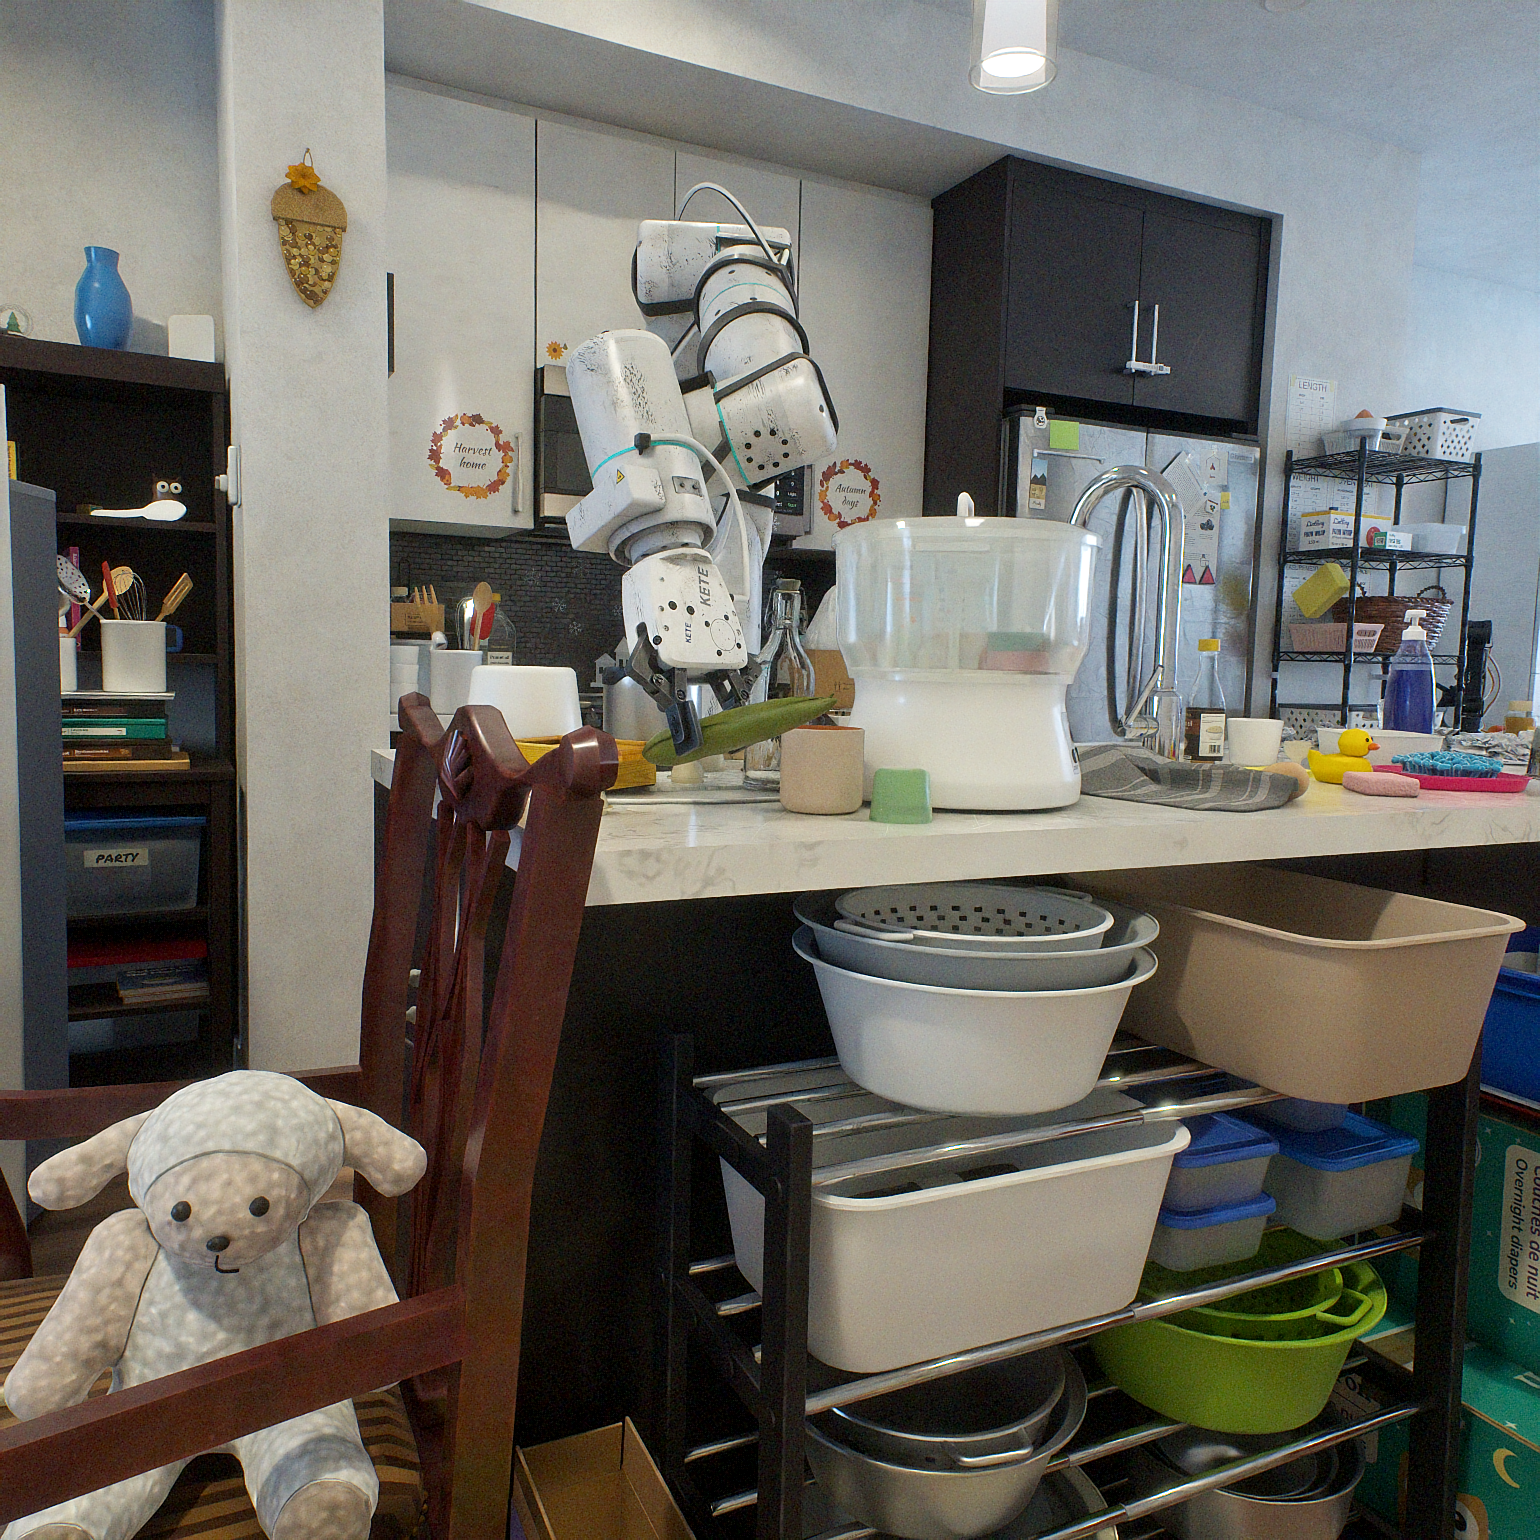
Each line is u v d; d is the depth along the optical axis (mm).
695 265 1408
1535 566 4930
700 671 1062
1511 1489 1314
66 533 3021
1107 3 3131
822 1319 995
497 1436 817
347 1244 847
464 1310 796
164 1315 802
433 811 1345
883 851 1002
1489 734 2247
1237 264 3749
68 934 3098
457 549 3440
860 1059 1094
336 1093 1212
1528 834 1379
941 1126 1303
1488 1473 1336
